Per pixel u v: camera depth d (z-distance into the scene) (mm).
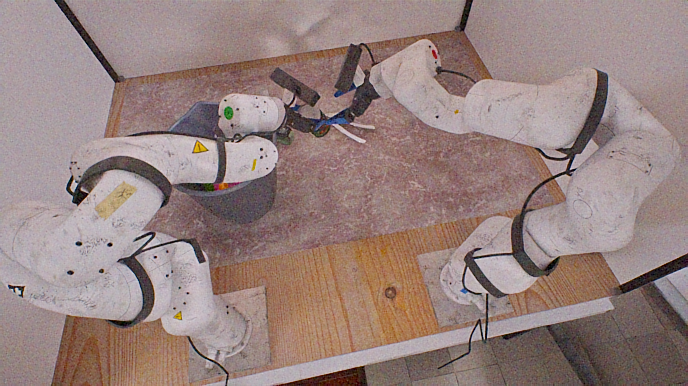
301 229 1094
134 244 610
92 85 1302
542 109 472
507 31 1277
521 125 496
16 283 463
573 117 460
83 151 479
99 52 1359
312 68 1482
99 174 453
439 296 961
